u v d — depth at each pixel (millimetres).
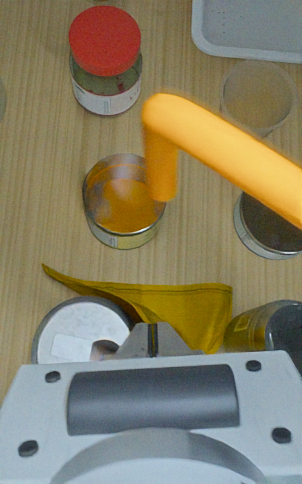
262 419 140
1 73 428
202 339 366
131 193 404
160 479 94
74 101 426
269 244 400
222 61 447
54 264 387
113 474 97
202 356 177
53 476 124
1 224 393
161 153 57
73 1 452
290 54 424
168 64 442
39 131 416
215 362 172
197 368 149
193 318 377
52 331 258
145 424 138
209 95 437
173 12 457
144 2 458
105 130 421
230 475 99
